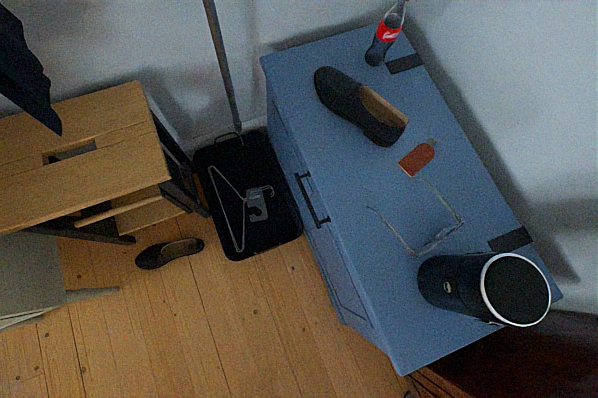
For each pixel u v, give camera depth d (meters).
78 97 0.582
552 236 0.591
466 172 0.600
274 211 1.045
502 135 0.616
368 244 0.550
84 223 0.668
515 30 0.519
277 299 0.970
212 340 0.927
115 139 0.563
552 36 0.470
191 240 0.981
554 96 0.498
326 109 0.625
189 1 0.517
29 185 0.530
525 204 0.623
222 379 0.899
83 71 0.570
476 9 0.572
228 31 0.611
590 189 0.496
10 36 0.365
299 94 0.632
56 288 0.671
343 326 0.957
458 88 0.679
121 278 0.965
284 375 0.910
